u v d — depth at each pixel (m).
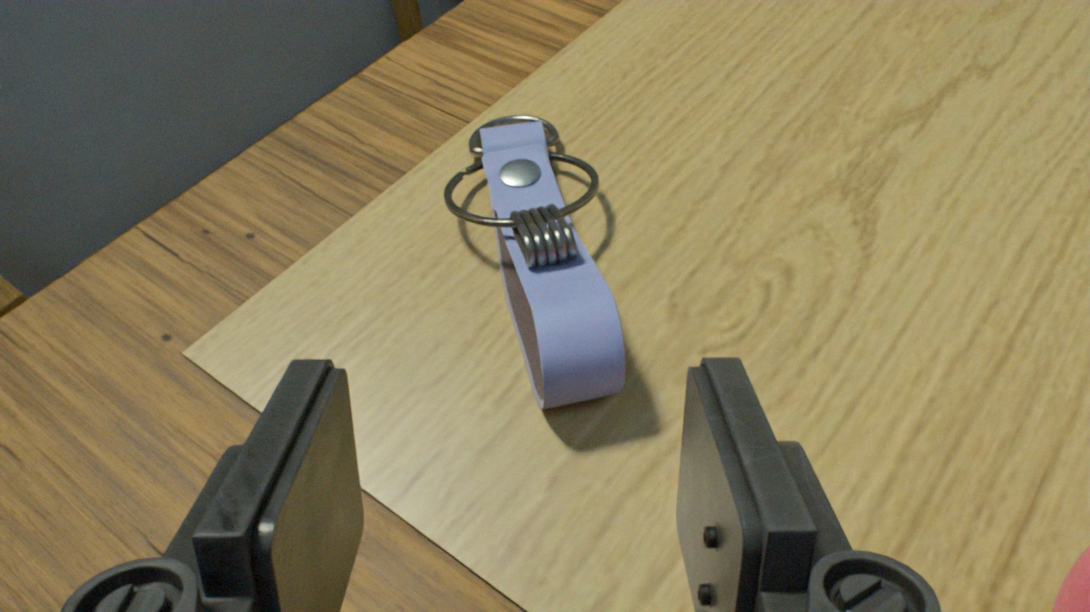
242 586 0.086
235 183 0.265
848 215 0.242
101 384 0.216
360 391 0.210
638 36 0.306
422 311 0.226
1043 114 0.267
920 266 0.228
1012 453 0.190
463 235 0.244
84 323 0.230
